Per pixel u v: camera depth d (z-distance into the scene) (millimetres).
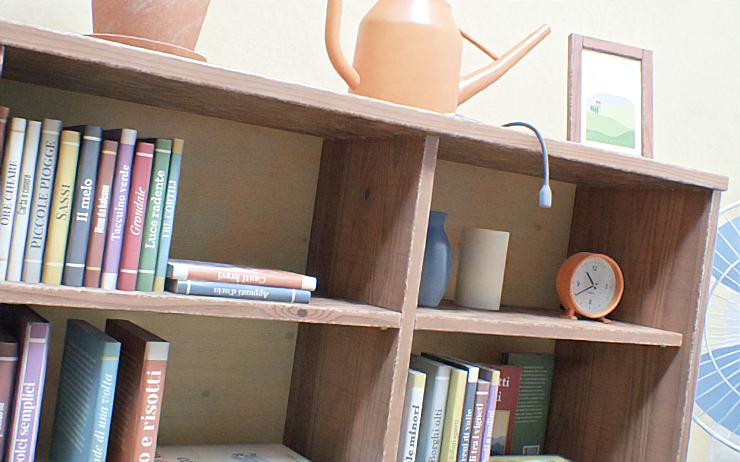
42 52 825
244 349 1256
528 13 1510
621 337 1263
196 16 958
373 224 1151
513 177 1481
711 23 1741
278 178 1266
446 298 1427
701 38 1729
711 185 1300
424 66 1128
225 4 1238
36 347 885
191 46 968
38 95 1096
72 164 891
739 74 1792
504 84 1493
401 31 1121
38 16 1116
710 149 1762
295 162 1278
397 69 1119
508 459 1321
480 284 1309
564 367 1525
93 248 903
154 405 954
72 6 1135
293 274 1058
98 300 889
